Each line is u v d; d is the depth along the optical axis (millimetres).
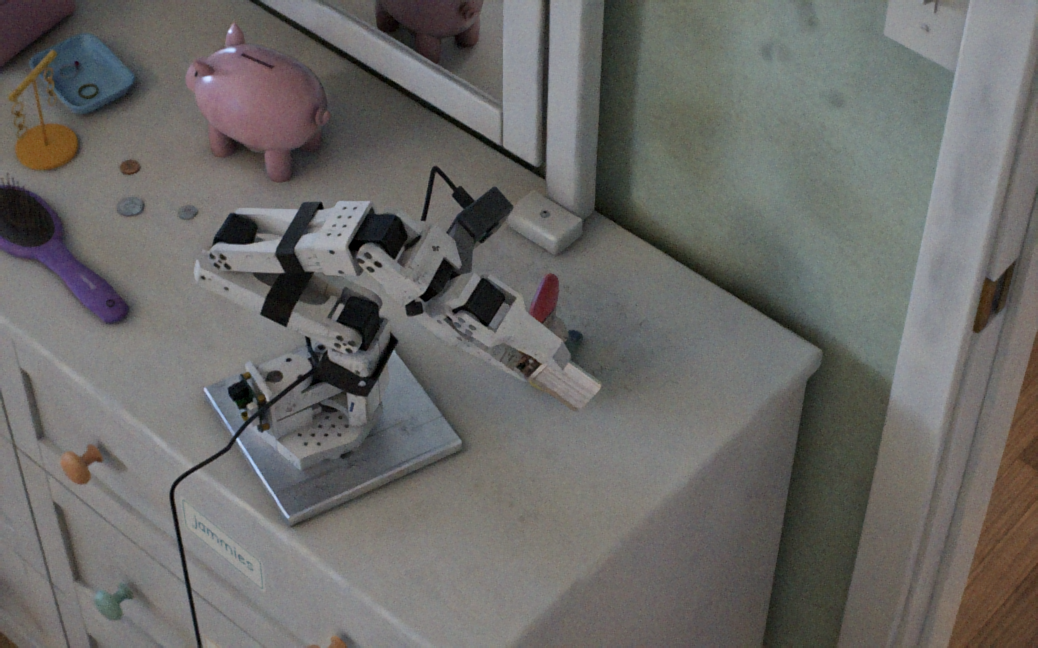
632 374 1849
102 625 2209
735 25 1742
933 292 1740
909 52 1625
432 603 1686
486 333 1608
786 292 1897
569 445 1795
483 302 1614
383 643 1732
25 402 1981
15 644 2474
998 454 1999
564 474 1774
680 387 1839
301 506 1732
